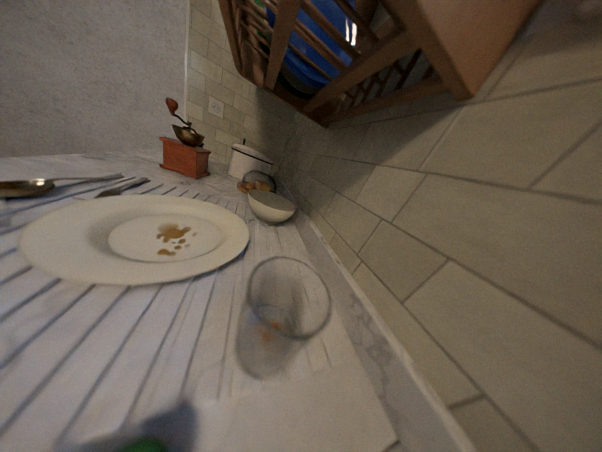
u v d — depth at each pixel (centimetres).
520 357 9.7
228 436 10.2
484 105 13.8
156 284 16.4
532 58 11.8
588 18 10.0
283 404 12.5
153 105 76.5
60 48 60.9
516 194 11.2
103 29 61.3
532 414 9.0
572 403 8.1
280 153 105.4
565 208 9.4
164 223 24.4
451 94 16.5
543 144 10.6
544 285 9.5
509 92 12.6
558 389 8.5
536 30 12.1
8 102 64.2
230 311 17.0
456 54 12.1
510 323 10.3
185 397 10.9
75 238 15.5
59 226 15.8
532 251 10.1
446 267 13.9
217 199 41.7
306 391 13.8
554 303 9.1
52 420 8.3
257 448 10.2
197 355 13.1
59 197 21.6
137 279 14.1
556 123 10.3
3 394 8.4
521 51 12.4
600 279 8.1
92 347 11.0
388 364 15.3
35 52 59.9
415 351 14.8
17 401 8.3
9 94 63.2
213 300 17.7
